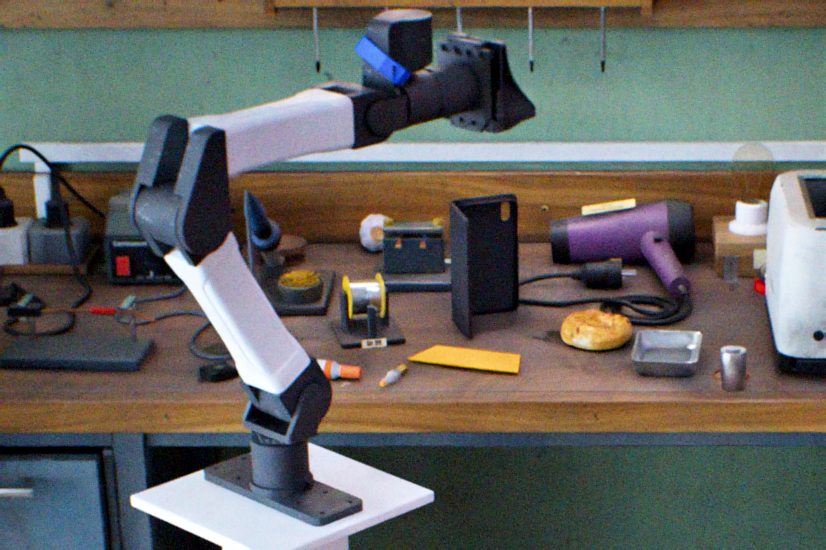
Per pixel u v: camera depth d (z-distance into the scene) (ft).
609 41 10.567
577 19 10.448
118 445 9.354
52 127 10.740
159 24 10.465
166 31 10.556
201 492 8.651
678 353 9.518
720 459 11.407
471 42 8.625
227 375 9.286
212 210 7.833
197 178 7.749
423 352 9.501
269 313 8.240
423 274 10.331
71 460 9.325
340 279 10.416
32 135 10.756
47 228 10.482
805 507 11.511
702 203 10.795
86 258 10.561
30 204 10.810
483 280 9.919
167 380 9.294
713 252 10.603
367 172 10.764
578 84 10.648
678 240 10.469
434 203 10.800
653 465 11.422
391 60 8.327
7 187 10.777
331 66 10.619
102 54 10.601
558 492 11.483
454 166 10.808
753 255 10.381
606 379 9.292
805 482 11.456
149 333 9.788
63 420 9.134
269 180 10.758
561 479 11.454
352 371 9.255
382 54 8.332
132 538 9.522
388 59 8.326
